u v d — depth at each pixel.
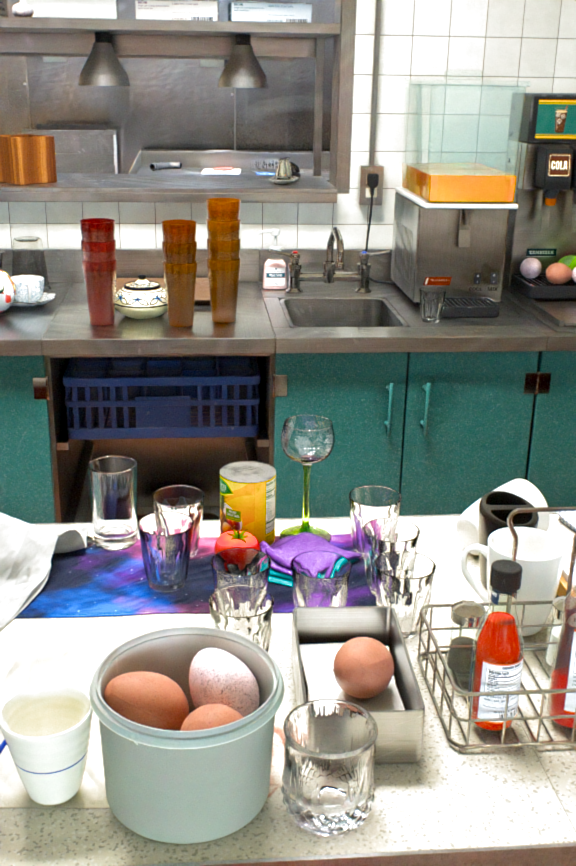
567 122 2.736
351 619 1.091
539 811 0.876
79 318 2.571
